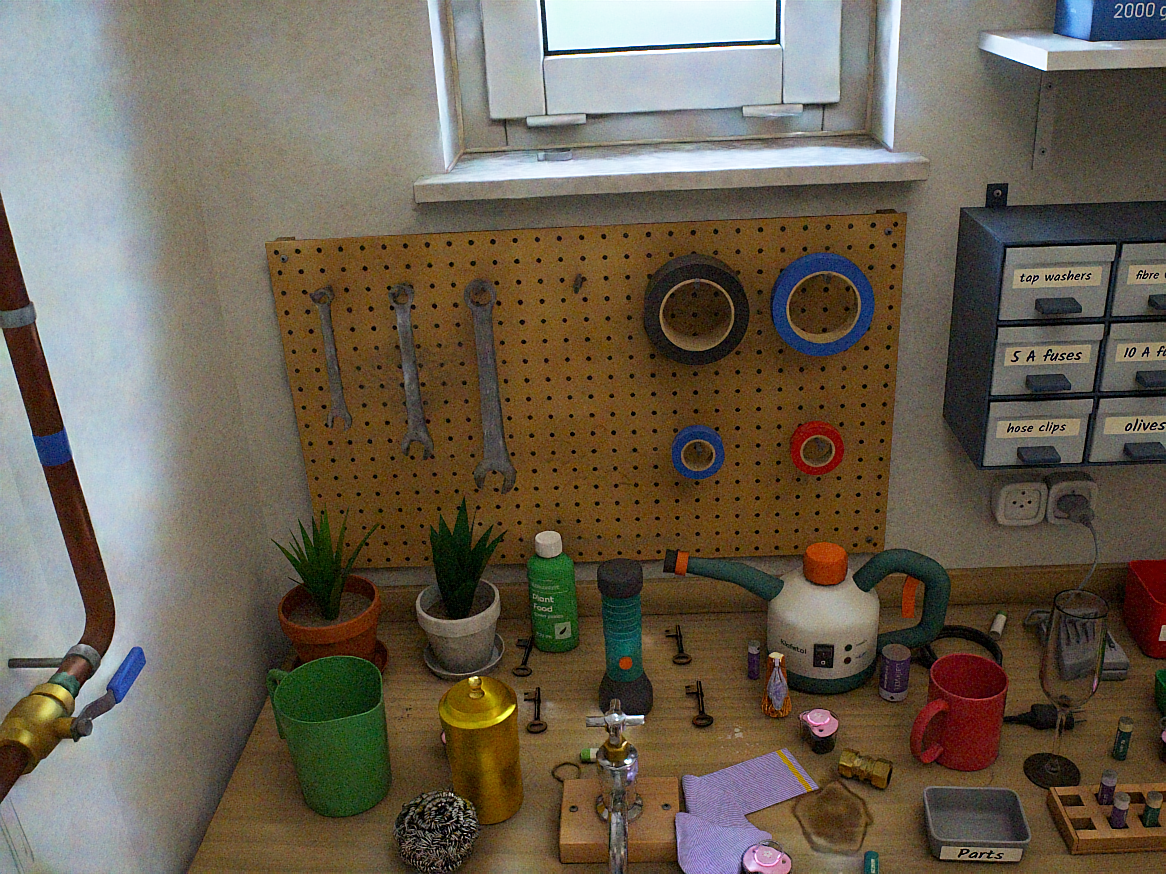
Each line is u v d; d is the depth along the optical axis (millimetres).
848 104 1292
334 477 1368
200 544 1214
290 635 1289
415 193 1184
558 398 1313
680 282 1177
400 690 1332
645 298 1210
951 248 1242
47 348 909
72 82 961
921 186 1213
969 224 1189
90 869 908
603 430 1330
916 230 1234
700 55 1255
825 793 1135
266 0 1149
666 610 1446
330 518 1395
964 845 1022
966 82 1163
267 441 1375
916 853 1053
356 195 1237
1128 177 1200
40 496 891
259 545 1401
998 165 1200
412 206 1240
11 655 809
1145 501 1374
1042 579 1409
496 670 1359
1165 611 1265
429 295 1262
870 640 1268
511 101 1284
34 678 839
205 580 1224
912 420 1336
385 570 1452
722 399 1307
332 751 1095
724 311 1260
